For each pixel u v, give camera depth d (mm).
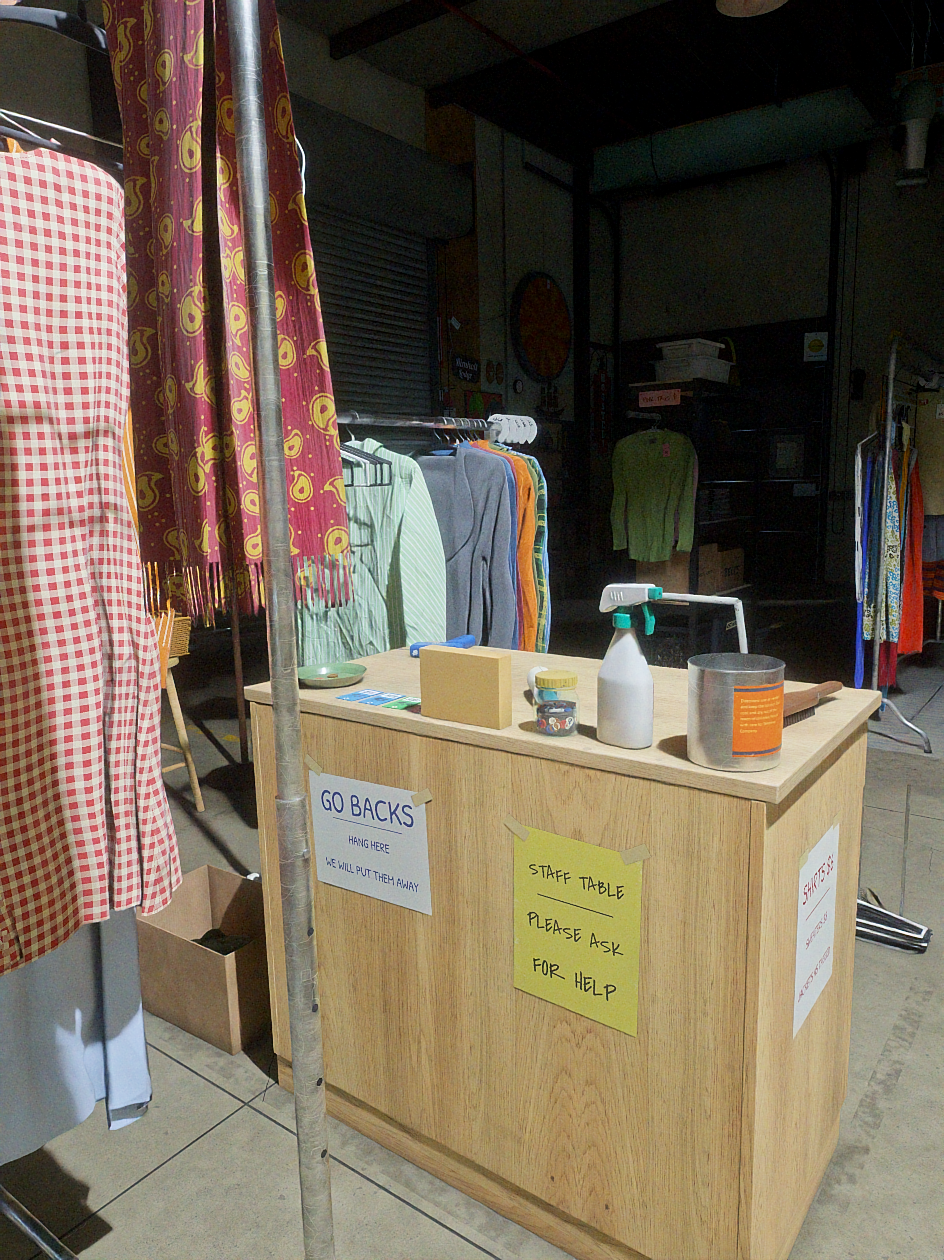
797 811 1228
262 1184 1583
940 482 4362
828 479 9715
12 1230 1498
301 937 782
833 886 1435
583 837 1282
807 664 5750
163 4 661
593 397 10625
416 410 7934
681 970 1217
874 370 9283
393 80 7458
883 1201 1512
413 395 7903
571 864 1302
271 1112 1764
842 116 7524
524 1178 1454
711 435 5176
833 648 6248
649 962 1247
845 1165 1593
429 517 2270
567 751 1275
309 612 2528
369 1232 1476
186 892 2319
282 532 727
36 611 1023
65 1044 1209
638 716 1240
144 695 1134
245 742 3767
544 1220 1446
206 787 3686
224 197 754
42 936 1052
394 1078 1612
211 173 750
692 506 4637
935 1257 1402
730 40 7086
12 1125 1162
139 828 1140
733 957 1167
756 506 5512
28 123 5095
